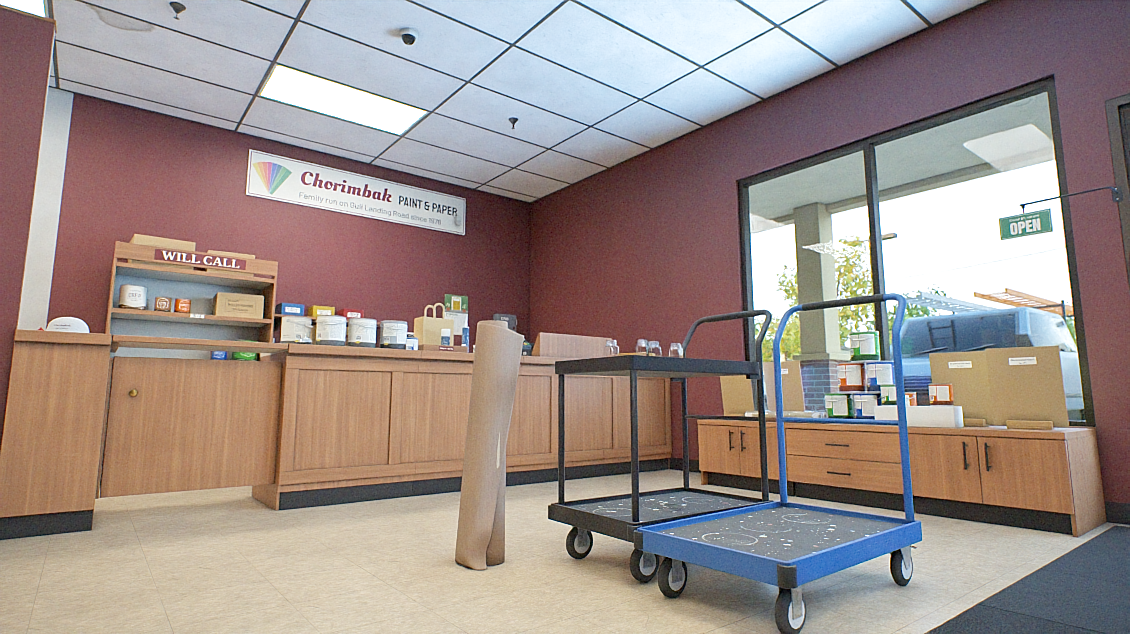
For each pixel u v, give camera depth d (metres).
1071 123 3.261
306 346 3.446
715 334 5.006
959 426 3.180
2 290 2.728
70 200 4.616
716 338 4.995
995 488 2.914
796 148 4.559
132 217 4.848
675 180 5.505
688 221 5.341
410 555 2.373
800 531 1.924
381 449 3.695
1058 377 2.949
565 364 2.346
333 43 4.050
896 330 2.087
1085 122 3.214
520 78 4.492
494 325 2.344
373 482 3.643
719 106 4.924
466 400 4.092
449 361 4.044
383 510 3.326
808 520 2.097
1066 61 3.301
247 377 3.335
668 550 1.778
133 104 4.889
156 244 4.614
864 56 4.197
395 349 3.773
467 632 1.592
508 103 4.873
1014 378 3.066
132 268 4.502
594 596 1.882
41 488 2.710
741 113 4.987
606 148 5.750
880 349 3.981
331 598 1.863
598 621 1.671
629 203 5.964
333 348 3.538
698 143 5.326
